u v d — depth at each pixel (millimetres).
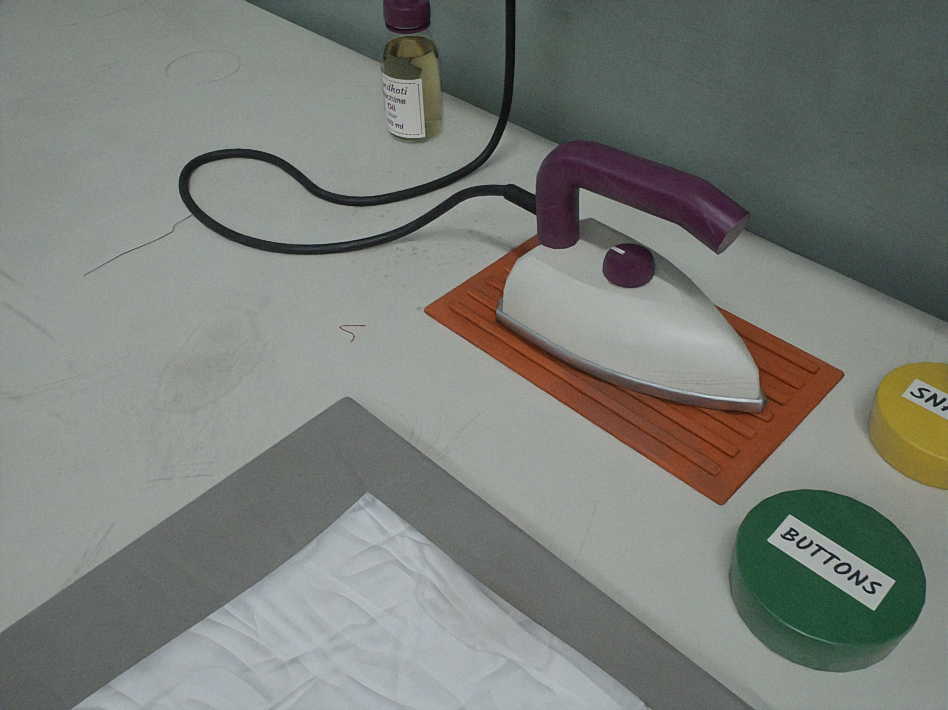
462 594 341
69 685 319
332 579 347
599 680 315
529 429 419
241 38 738
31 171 595
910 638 338
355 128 626
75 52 726
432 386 441
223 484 384
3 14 786
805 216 520
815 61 466
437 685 315
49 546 377
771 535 345
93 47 732
